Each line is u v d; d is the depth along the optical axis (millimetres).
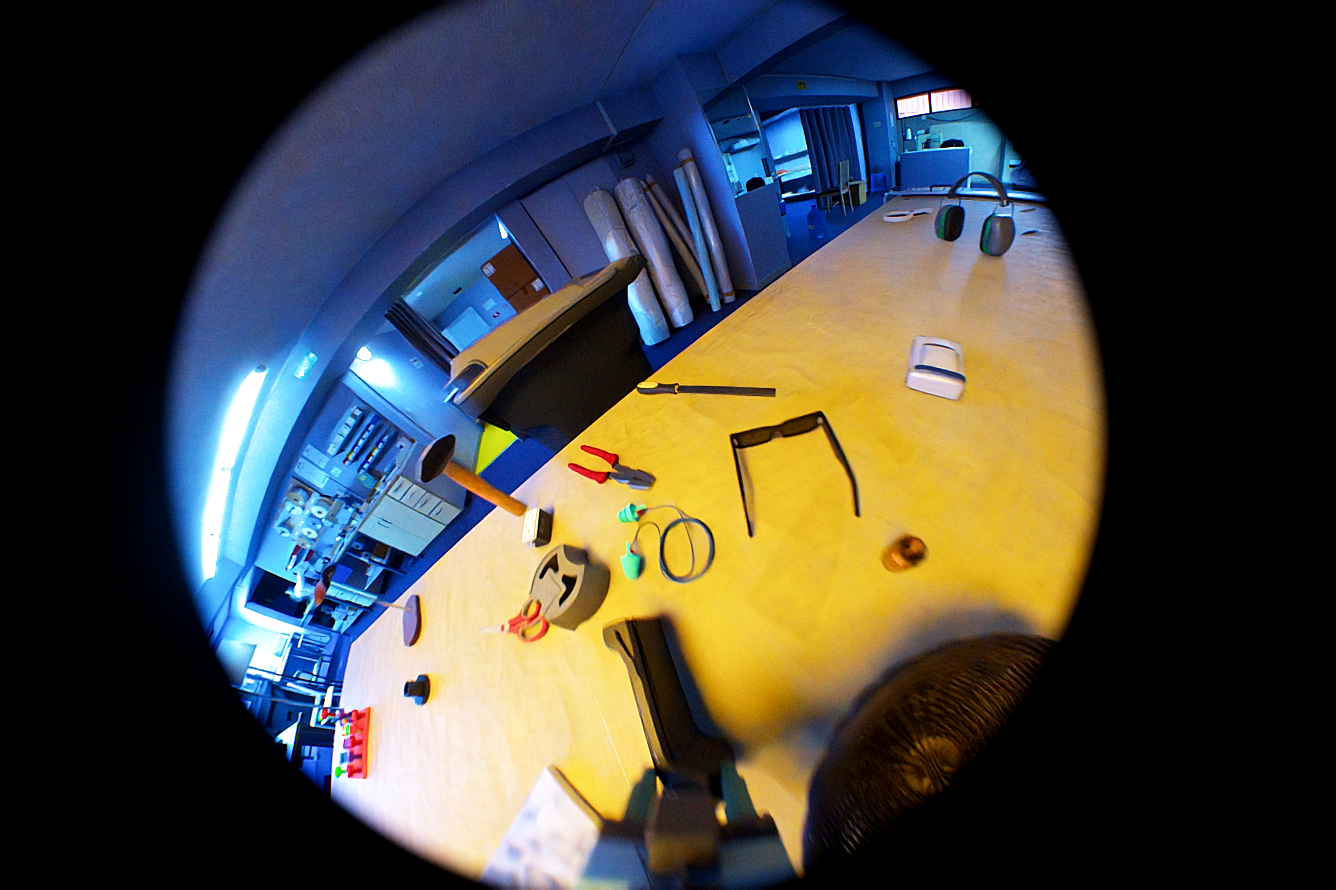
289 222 395
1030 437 117
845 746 69
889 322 338
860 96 1550
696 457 397
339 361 1378
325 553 2067
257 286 435
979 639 57
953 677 73
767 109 1814
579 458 555
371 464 2042
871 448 251
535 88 733
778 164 4373
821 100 1688
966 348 220
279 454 1174
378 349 2340
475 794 147
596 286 714
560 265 2067
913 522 178
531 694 249
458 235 1481
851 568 193
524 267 2017
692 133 1350
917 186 2076
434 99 458
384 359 2375
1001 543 106
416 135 580
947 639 100
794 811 72
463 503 2344
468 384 723
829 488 257
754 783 104
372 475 2059
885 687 77
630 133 1453
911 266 380
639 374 1036
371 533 1832
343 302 1109
